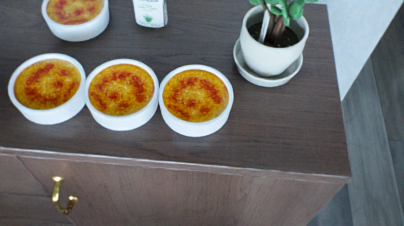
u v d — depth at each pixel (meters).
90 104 0.589
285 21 0.547
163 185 0.670
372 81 1.594
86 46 0.703
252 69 0.664
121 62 0.637
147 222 0.870
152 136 0.607
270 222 0.798
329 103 0.650
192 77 0.629
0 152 0.603
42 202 0.807
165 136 0.608
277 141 0.609
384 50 1.688
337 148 0.605
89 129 0.611
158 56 0.695
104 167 0.624
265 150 0.600
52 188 0.729
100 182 0.682
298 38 0.654
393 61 1.656
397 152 1.421
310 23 0.750
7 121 0.615
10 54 0.688
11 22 0.730
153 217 0.834
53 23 0.676
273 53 0.596
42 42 0.705
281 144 0.606
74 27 0.674
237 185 0.643
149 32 0.726
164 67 0.682
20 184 0.724
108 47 0.703
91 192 0.730
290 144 0.606
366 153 1.415
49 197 0.776
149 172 0.626
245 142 0.606
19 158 0.627
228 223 0.827
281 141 0.609
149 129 0.614
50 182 0.702
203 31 0.731
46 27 0.725
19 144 0.594
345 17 0.849
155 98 0.598
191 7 0.764
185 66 0.633
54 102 0.596
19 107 0.583
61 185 0.711
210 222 0.832
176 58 0.694
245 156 0.593
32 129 0.608
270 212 0.745
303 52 0.709
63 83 0.615
